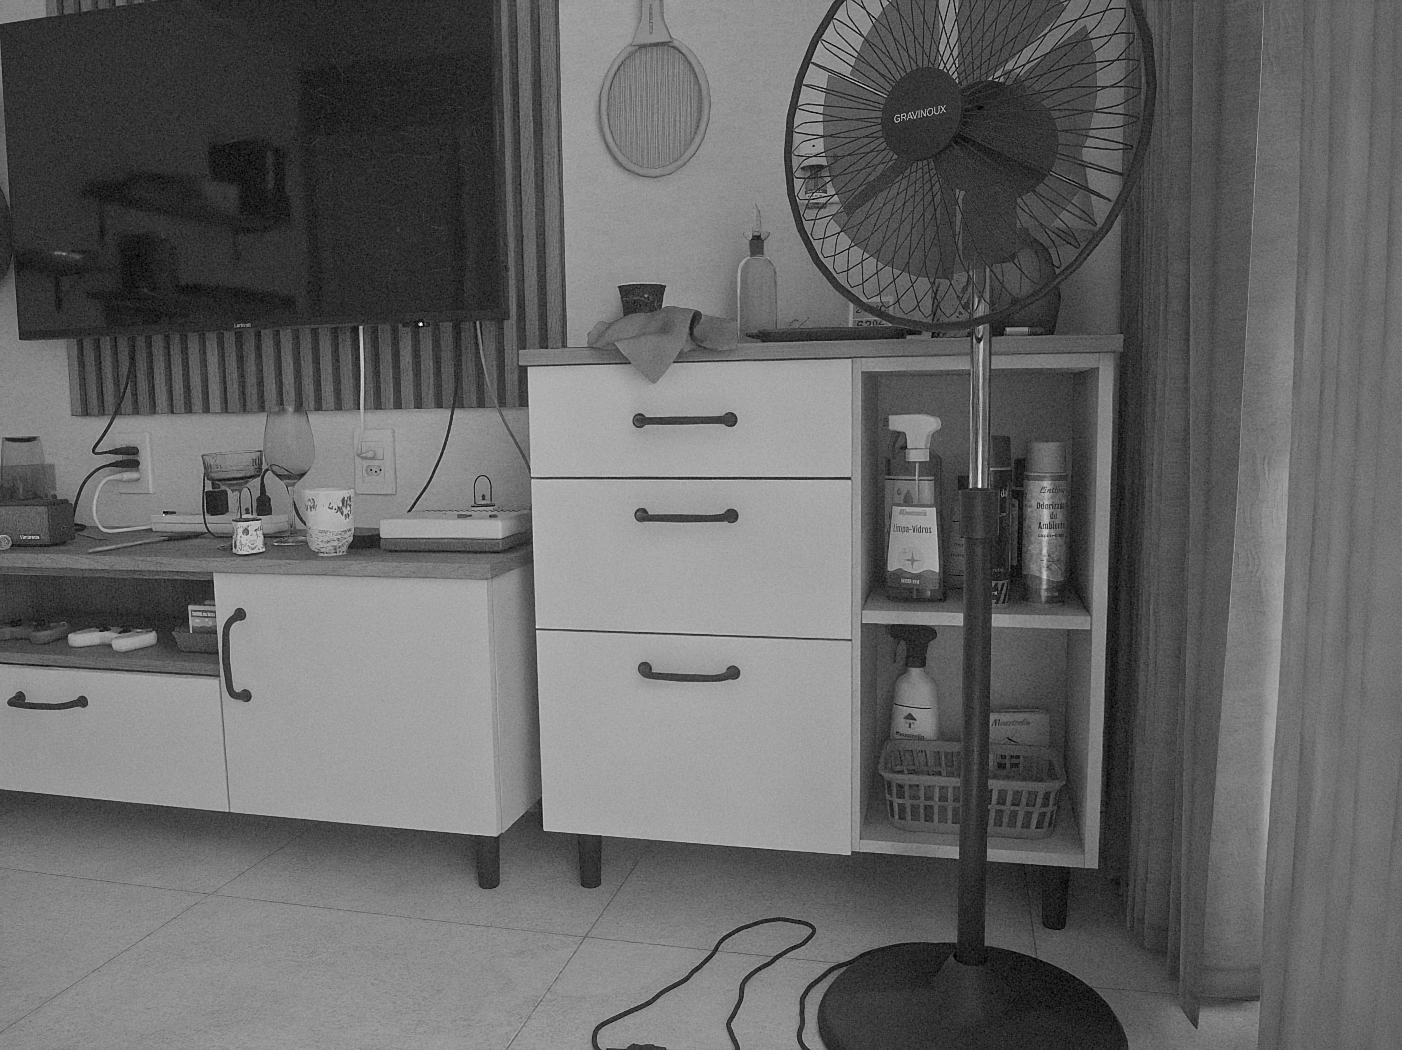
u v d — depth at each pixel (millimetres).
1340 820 900
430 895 1646
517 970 1421
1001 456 1468
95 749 1743
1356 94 874
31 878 1708
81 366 2100
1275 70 1195
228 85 1779
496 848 1664
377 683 1606
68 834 1891
